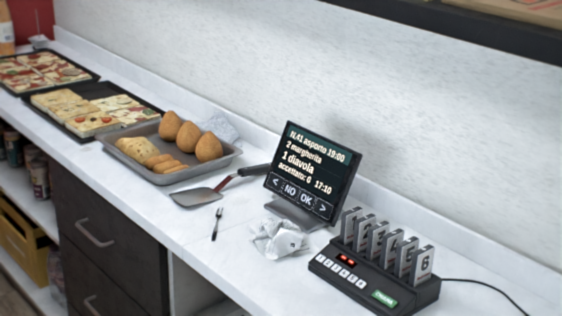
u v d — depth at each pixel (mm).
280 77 1830
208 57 2061
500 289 1368
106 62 2505
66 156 1841
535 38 1143
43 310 2509
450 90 1424
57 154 1879
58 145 1902
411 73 1490
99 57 2538
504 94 1331
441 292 1352
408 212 1558
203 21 2032
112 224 1729
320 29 1668
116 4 2405
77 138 1899
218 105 2087
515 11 1217
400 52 1499
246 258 1435
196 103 2116
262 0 1804
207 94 2117
